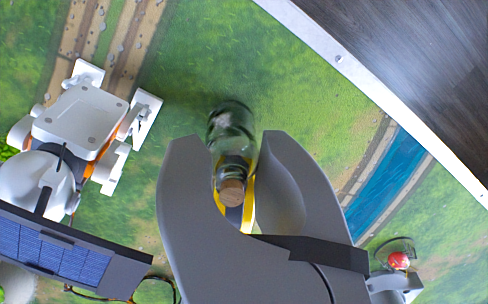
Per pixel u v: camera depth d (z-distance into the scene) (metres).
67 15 0.184
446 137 1.378
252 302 0.090
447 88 1.219
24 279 0.321
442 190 0.311
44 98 0.218
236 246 0.103
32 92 0.214
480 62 1.152
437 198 0.318
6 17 0.179
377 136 0.262
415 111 1.279
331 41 0.208
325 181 0.130
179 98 0.228
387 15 1.028
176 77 0.218
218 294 0.091
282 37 0.206
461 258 0.404
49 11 0.181
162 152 0.256
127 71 0.212
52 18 0.184
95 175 0.146
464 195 0.320
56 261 0.097
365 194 0.305
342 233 0.111
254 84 0.225
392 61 1.135
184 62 0.211
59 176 0.112
